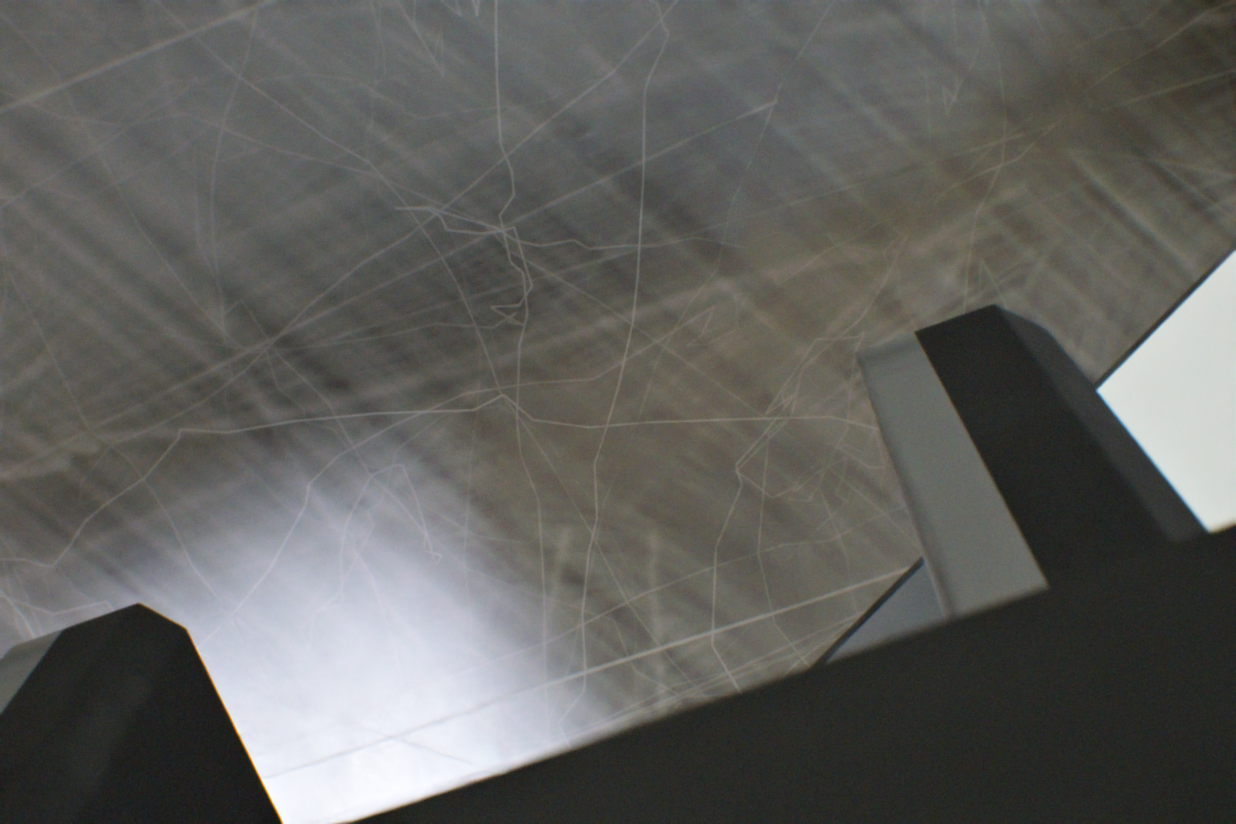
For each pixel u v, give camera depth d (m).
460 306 0.173
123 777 0.091
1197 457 0.116
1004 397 0.086
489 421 0.175
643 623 0.179
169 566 0.174
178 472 0.173
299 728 0.177
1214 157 0.178
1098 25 0.175
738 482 0.178
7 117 0.167
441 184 0.172
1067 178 0.177
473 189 0.172
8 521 0.172
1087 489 0.073
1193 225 0.179
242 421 0.173
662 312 0.175
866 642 0.104
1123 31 0.176
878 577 0.180
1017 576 0.068
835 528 0.179
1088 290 0.179
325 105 0.170
